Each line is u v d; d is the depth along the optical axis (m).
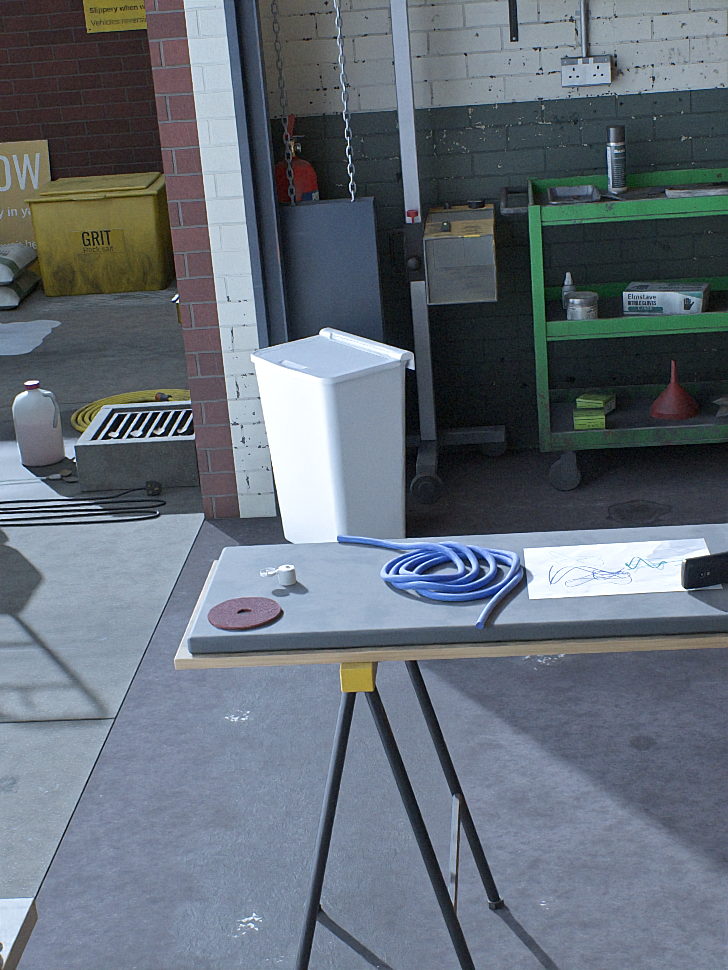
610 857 3.364
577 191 5.228
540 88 5.316
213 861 3.462
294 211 5.082
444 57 5.304
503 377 5.633
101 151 8.729
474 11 5.252
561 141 5.365
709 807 3.509
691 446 5.603
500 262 5.506
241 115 4.889
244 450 5.227
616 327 5.067
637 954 3.064
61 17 8.519
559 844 3.422
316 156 5.433
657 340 5.557
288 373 4.737
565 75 5.252
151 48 4.843
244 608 2.738
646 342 5.562
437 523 5.129
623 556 2.830
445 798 3.624
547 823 3.500
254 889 3.355
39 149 8.731
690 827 3.444
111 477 5.619
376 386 4.725
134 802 3.709
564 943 3.111
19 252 8.396
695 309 5.185
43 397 5.873
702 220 5.418
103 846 3.549
